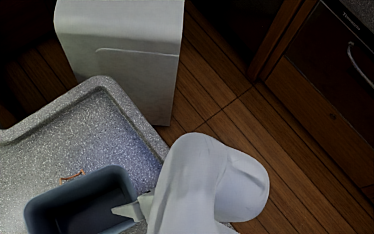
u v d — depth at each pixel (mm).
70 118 914
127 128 921
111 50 1159
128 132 918
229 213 397
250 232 1770
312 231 1803
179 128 1905
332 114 1638
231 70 2049
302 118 1860
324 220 1827
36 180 857
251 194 391
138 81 1365
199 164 363
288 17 1476
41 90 1894
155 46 1131
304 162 1916
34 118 874
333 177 1906
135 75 1319
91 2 1080
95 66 1276
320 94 1629
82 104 929
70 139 897
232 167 390
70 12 1062
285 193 1851
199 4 2110
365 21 1186
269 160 1900
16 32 1771
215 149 385
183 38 2084
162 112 1660
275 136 1947
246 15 1722
